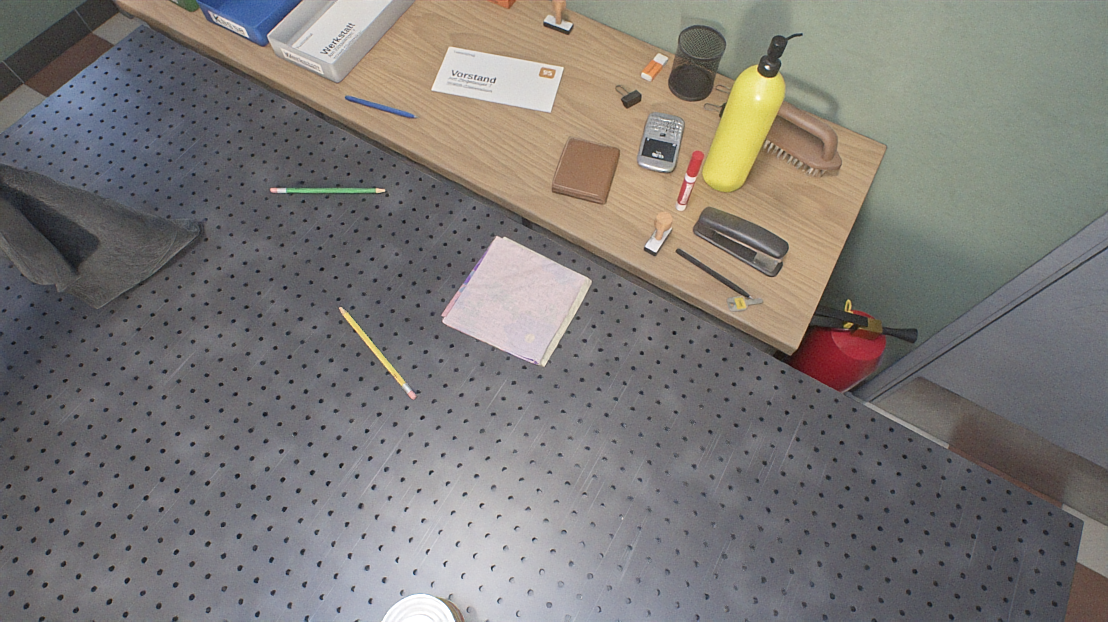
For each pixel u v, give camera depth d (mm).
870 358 1356
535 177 1050
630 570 733
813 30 1008
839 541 752
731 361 851
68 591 710
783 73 1098
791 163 1075
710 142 1091
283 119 1020
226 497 759
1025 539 758
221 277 890
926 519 765
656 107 1124
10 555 725
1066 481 1575
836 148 1092
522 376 835
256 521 747
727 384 837
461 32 1197
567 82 1146
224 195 952
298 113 1027
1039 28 841
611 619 710
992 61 904
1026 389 1392
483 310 867
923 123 1034
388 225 935
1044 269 1124
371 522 750
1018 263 1151
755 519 761
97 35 2347
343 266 903
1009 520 767
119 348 840
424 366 838
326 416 805
